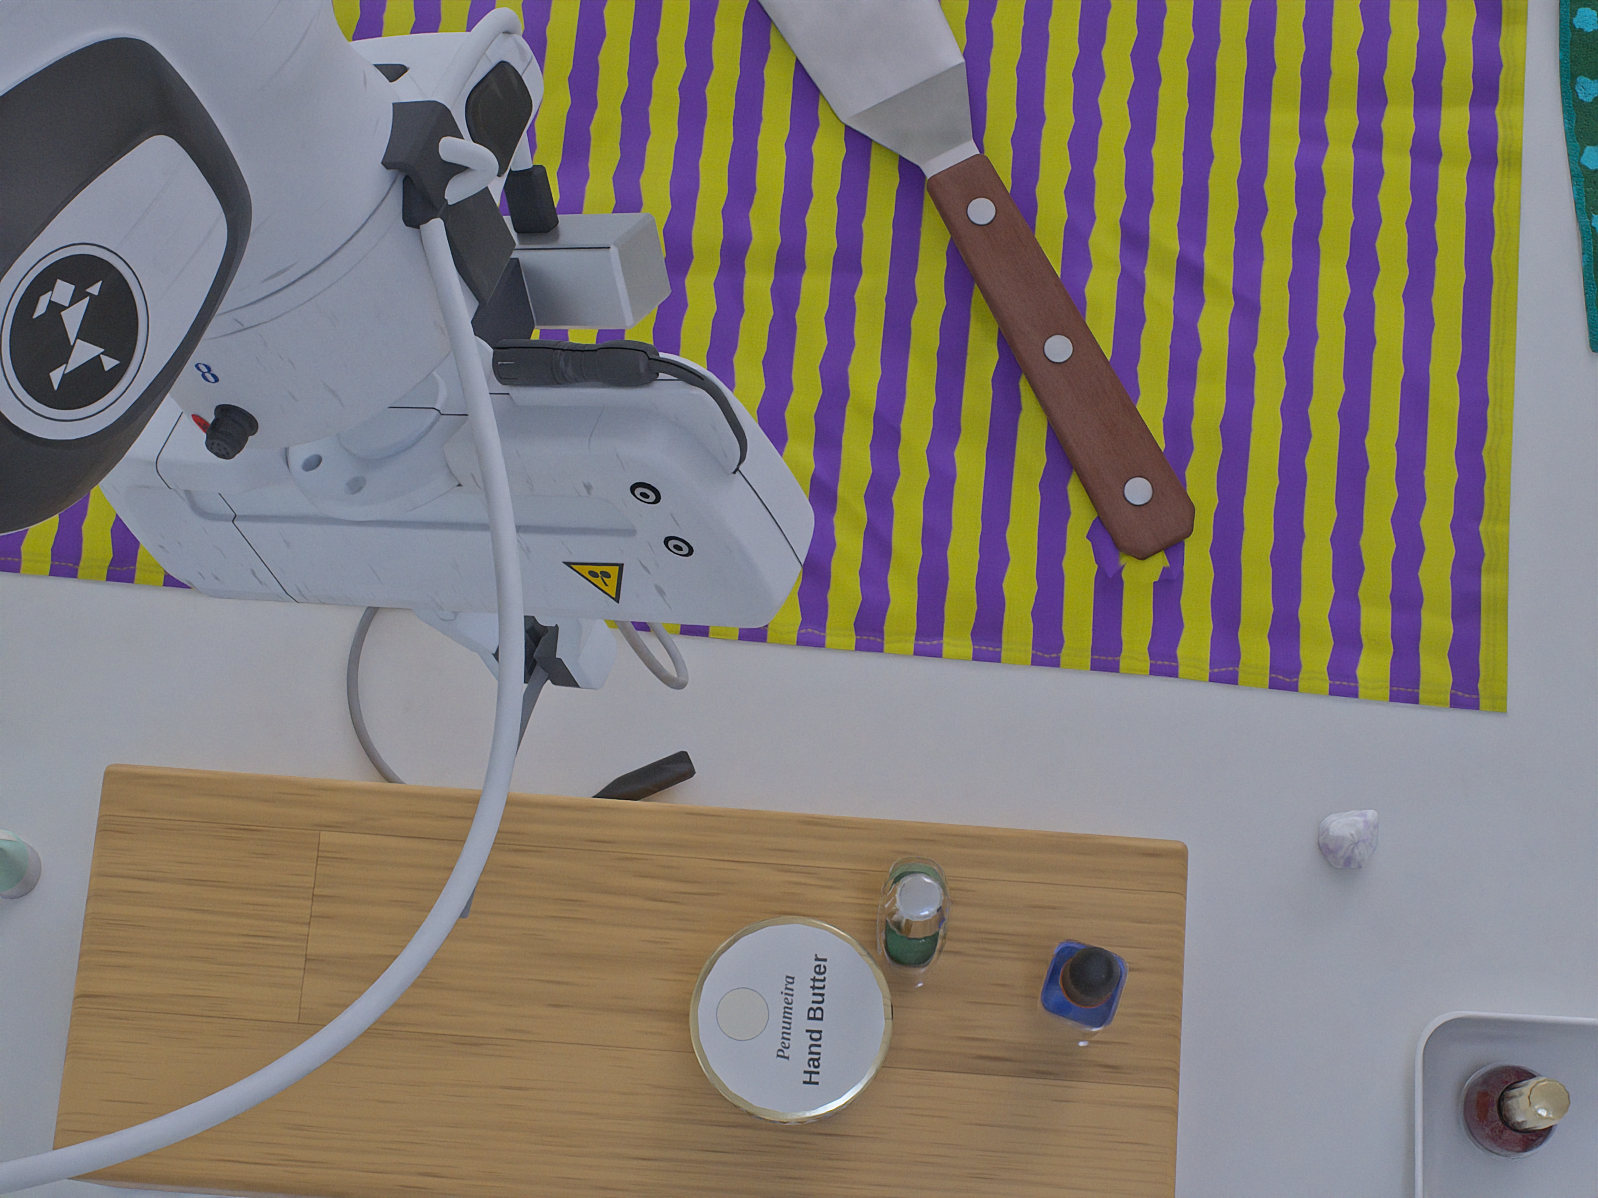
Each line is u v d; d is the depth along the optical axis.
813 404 1.140
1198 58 1.177
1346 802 1.100
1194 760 1.104
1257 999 1.081
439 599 0.765
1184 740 1.106
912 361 1.144
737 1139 0.979
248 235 0.611
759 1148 0.979
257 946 0.996
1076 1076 0.985
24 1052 1.076
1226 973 1.083
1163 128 1.169
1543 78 1.175
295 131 0.628
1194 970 1.083
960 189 1.146
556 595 0.743
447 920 0.585
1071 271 1.154
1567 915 1.088
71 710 1.110
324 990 0.992
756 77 1.175
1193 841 1.096
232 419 0.669
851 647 1.115
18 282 0.554
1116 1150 0.978
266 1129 0.980
